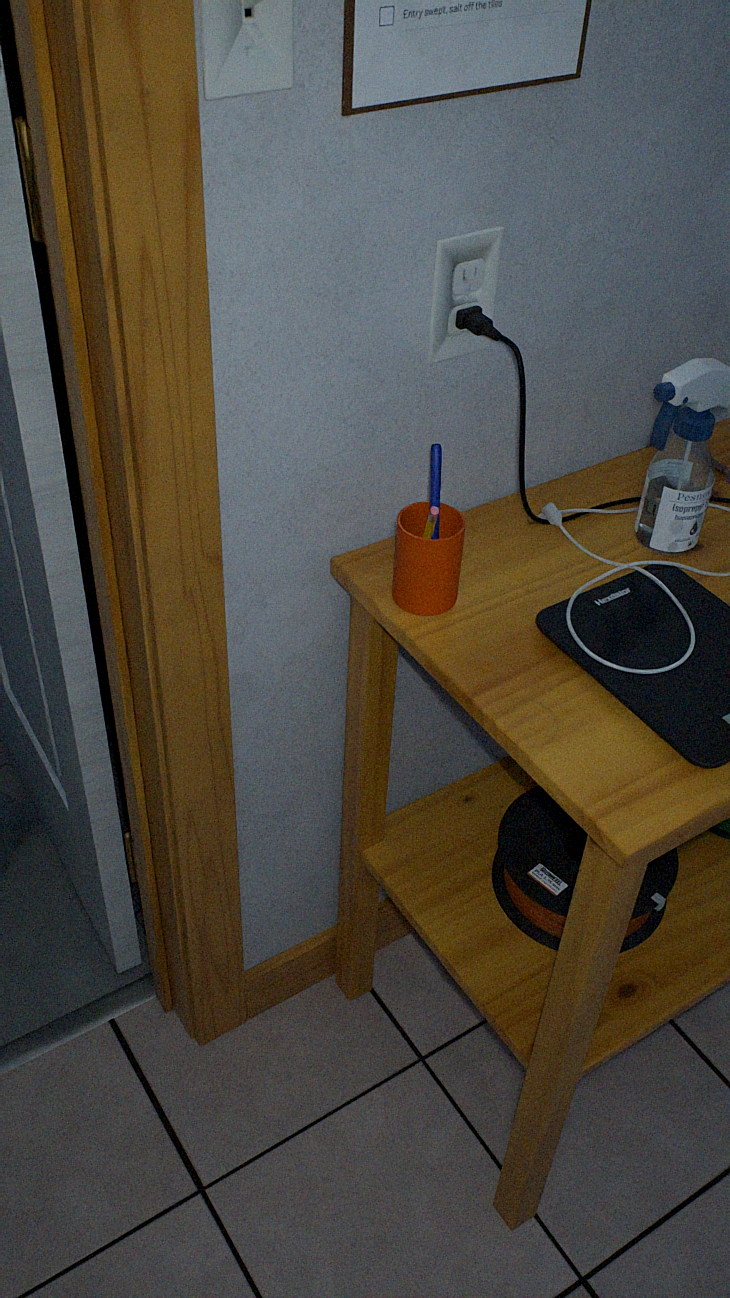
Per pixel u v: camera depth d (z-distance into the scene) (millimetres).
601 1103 1471
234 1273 1303
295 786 1317
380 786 1298
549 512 1139
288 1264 1312
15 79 1753
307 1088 1470
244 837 1320
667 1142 1437
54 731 1374
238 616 1107
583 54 940
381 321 994
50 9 747
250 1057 1499
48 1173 1377
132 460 930
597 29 942
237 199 853
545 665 1009
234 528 1039
